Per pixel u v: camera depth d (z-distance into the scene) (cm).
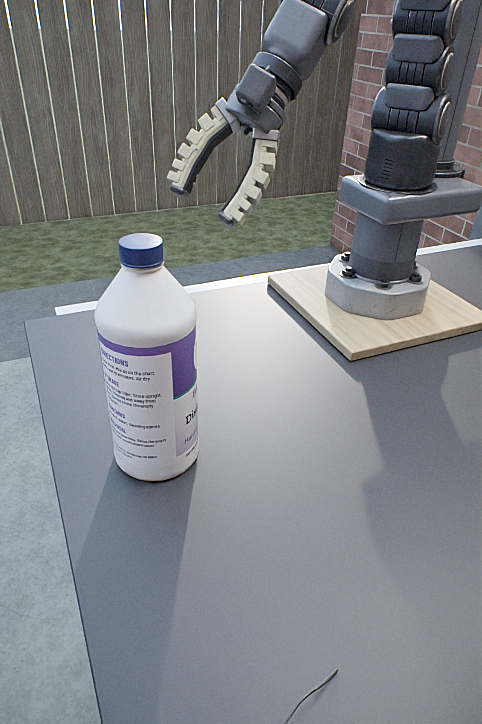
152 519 50.2
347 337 75.6
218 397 65.9
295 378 69.8
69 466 55.5
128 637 40.9
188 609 42.9
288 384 68.6
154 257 43.2
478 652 40.7
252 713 36.8
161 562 46.4
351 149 283.9
